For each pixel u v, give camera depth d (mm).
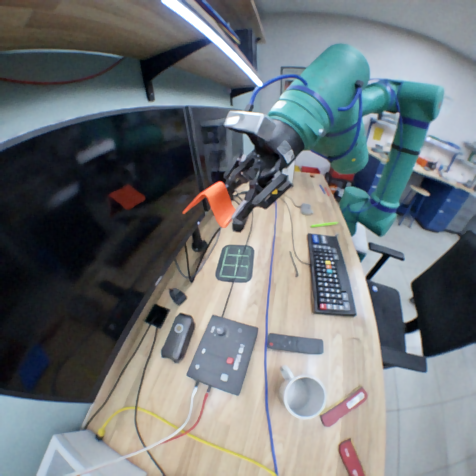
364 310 405
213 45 245
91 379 151
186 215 395
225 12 320
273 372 319
